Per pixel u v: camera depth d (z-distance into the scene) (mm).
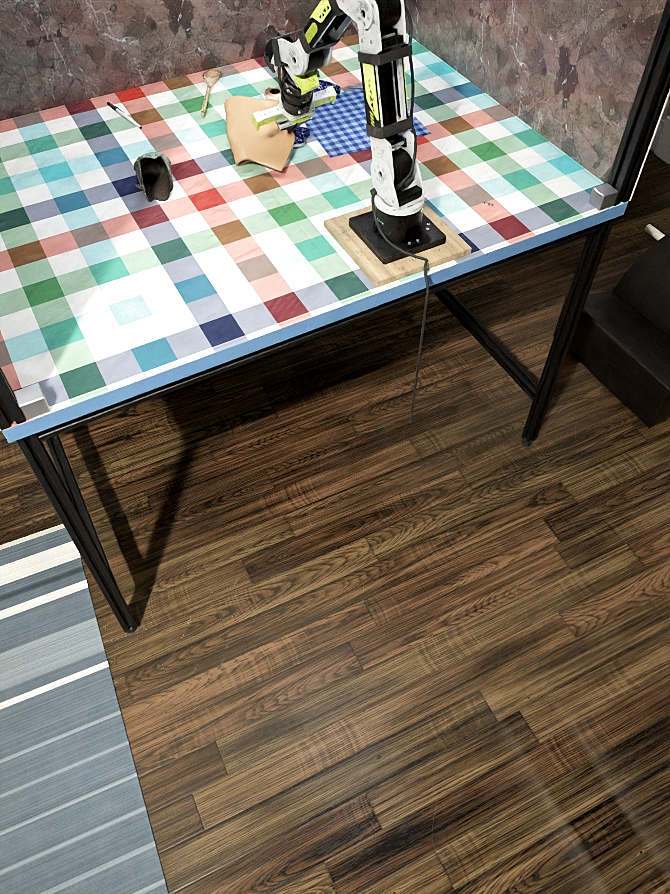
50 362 1249
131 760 1656
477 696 1752
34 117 1737
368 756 1668
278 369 2399
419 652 1818
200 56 1848
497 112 1758
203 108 1732
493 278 2681
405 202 1353
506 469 2159
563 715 1725
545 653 1818
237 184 1571
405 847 1555
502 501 2090
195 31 1798
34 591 1909
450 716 1723
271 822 1584
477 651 1820
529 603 1899
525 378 2087
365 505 2080
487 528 2036
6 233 1465
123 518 2050
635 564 1969
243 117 1660
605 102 1494
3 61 1641
